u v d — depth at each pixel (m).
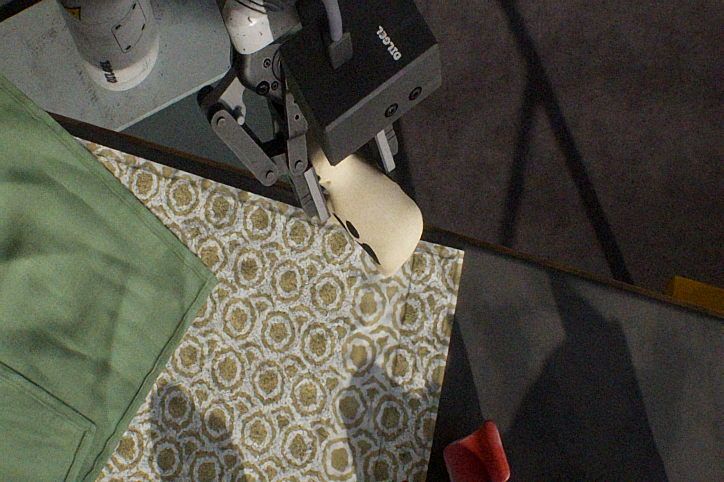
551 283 1.156
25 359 1.142
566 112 1.965
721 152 1.952
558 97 1.969
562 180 1.947
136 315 1.148
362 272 1.155
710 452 1.129
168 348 1.143
